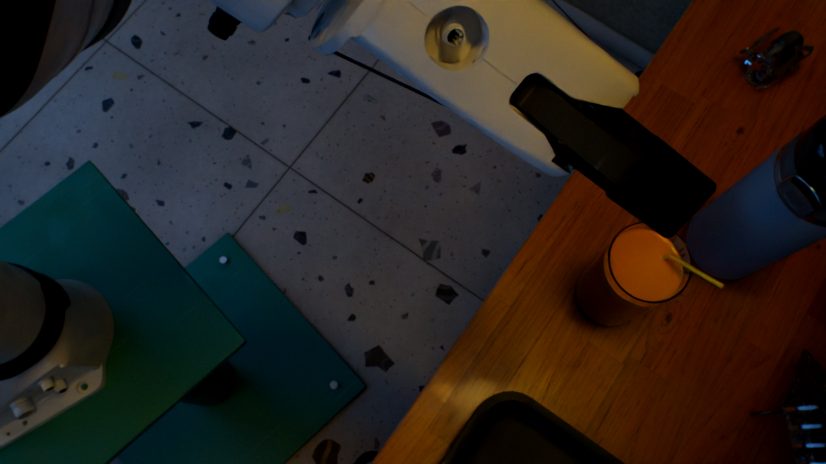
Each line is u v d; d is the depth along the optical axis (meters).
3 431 0.851
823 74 0.802
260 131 1.747
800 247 0.594
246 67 1.797
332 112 1.765
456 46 0.234
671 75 0.798
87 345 0.843
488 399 0.660
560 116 0.246
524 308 0.719
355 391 1.560
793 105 0.790
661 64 0.802
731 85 0.796
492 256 1.666
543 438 0.666
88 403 0.870
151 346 0.891
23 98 0.227
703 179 0.303
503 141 0.253
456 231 1.682
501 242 1.676
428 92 0.245
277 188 1.705
